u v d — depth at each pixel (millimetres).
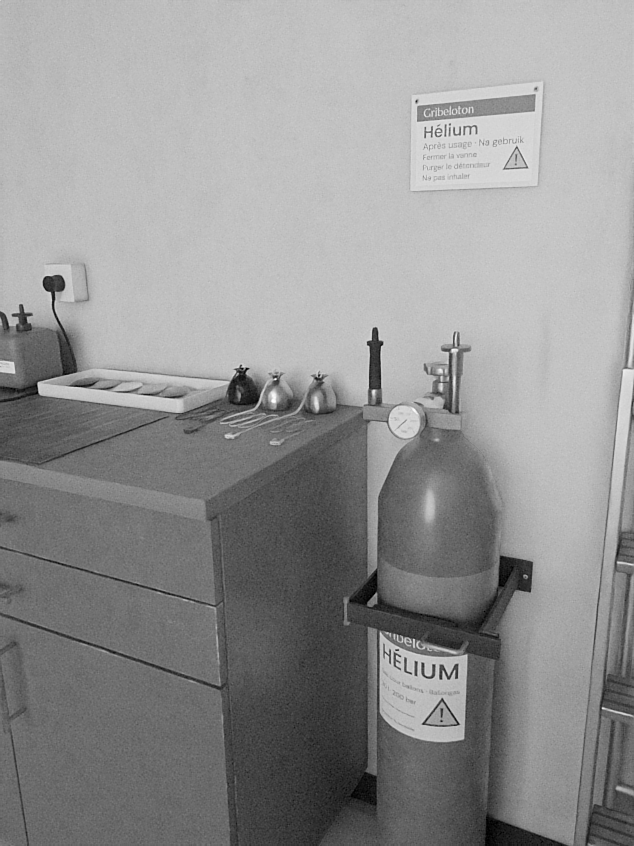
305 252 1332
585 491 1193
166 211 1458
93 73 1462
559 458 1201
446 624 1099
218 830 1072
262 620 1076
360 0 1175
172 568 986
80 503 1043
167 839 1136
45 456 1080
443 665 1148
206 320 1476
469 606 1128
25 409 1368
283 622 1137
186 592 984
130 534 1009
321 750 1323
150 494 943
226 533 964
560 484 1210
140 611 1038
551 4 1047
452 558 1100
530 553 1265
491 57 1102
